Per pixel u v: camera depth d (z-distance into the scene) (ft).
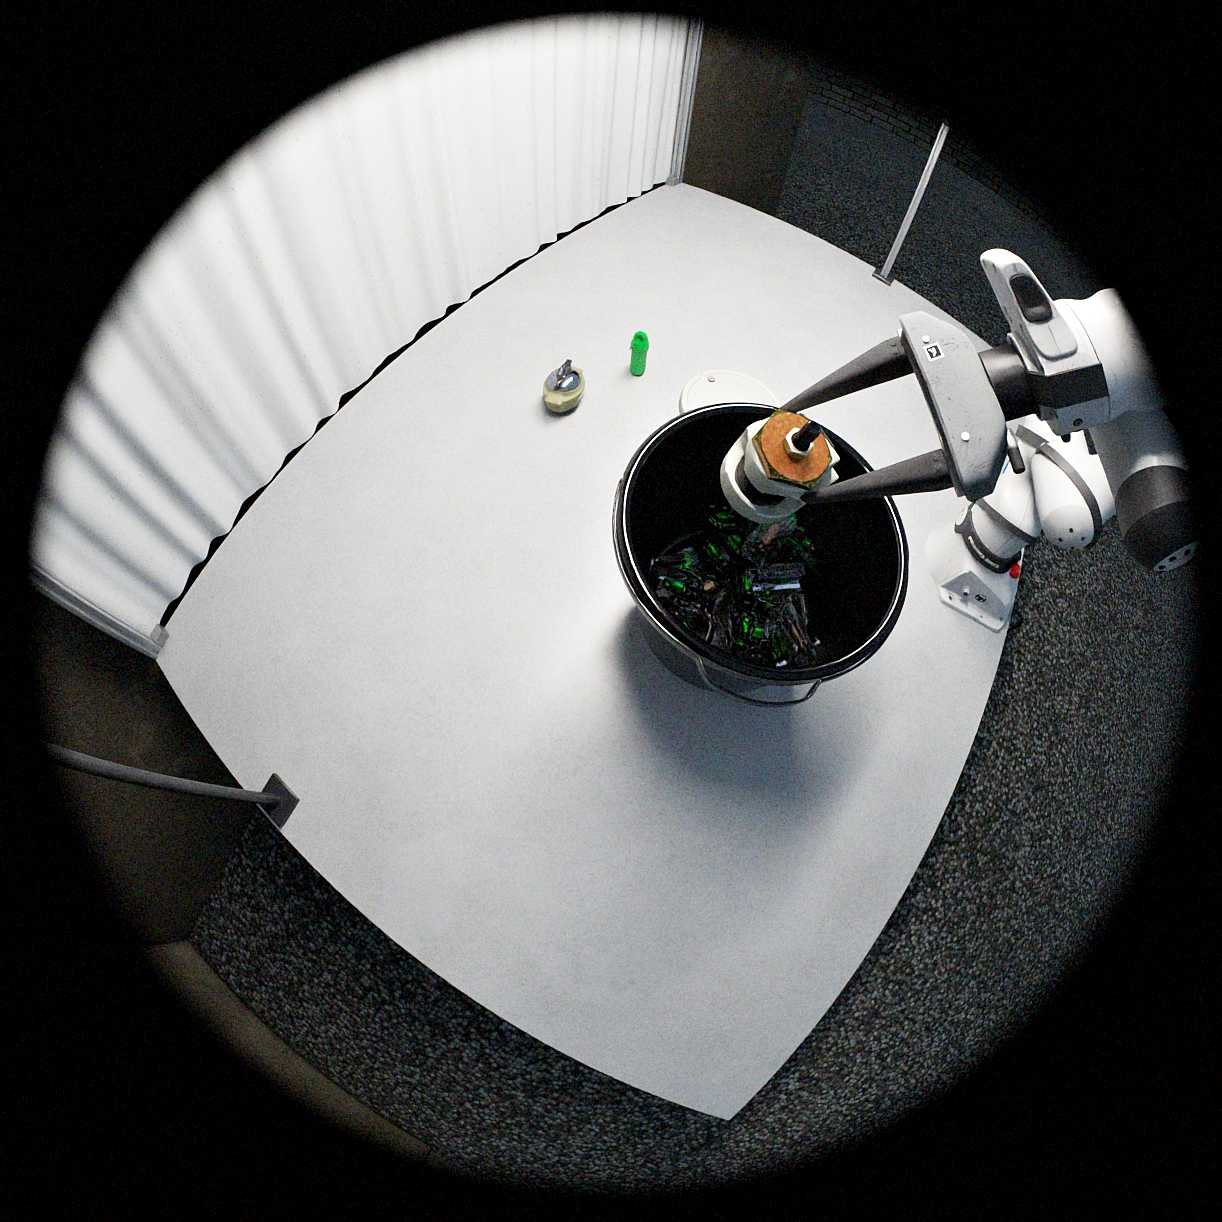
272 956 4.090
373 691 2.386
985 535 2.268
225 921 4.144
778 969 1.998
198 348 1.750
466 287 3.258
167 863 3.325
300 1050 3.625
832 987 1.950
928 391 0.987
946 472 0.939
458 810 2.223
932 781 2.330
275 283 1.933
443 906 2.057
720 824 2.253
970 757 5.278
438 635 2.500
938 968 4.329
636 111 3.081
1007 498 2.065
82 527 1.564
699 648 1.551
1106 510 1.494
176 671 2.327
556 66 2.131
